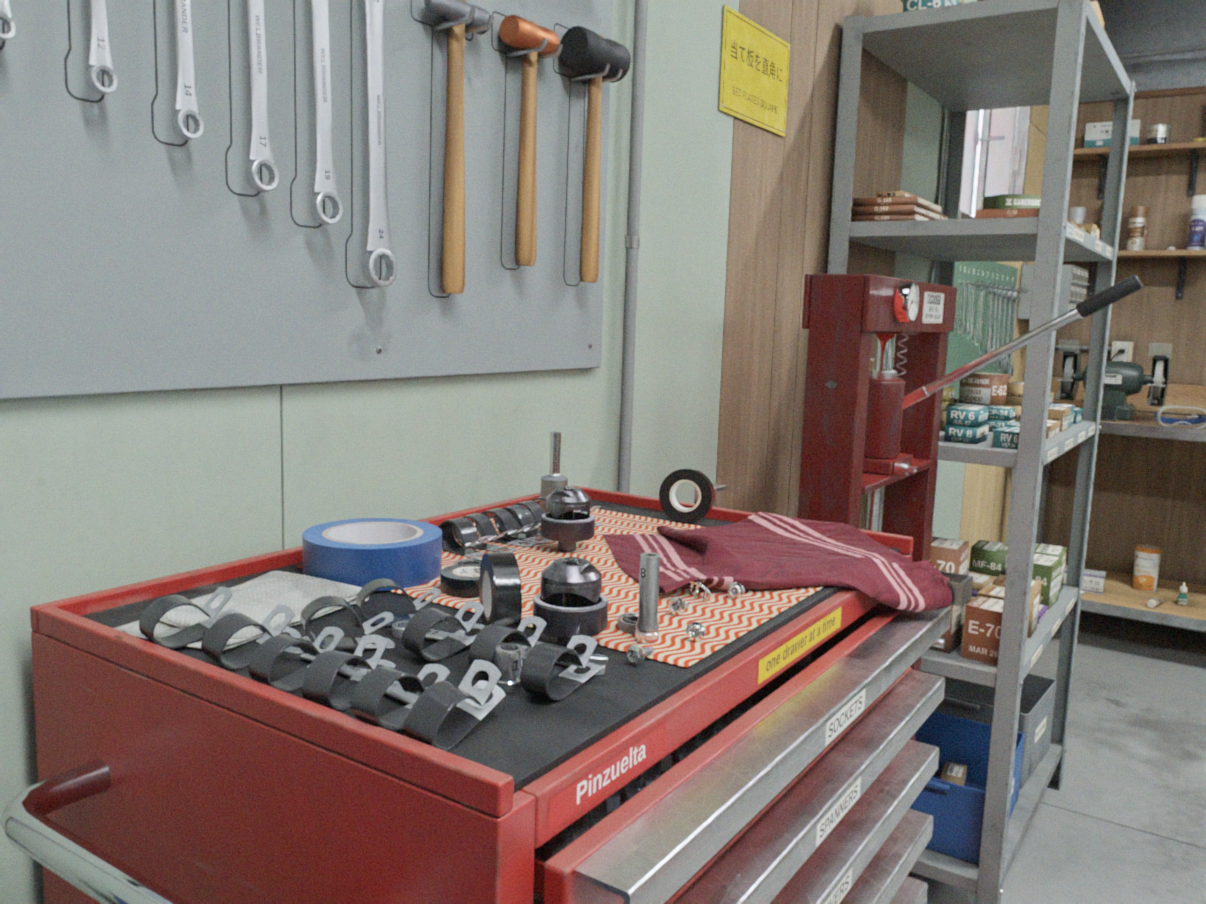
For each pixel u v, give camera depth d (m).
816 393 1.422
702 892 0.601
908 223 1.885
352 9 0.914
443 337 1.063
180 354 0.804
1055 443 1.977
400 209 0.991
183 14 0.752
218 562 0.869
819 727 0.676
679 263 1.501
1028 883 2.140
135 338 0.770
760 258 1.740
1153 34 3.927
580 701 0.593
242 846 0.583
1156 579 3.799
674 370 1.523
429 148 1.016
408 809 0.498
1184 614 3.514
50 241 0.709
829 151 1.956
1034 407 1.787
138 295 0.769
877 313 1.397
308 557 0.815
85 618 0.680
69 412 0.745
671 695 0.621
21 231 0.692
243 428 0.877
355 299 0.954
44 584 0.743
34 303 0.704
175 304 0.796
